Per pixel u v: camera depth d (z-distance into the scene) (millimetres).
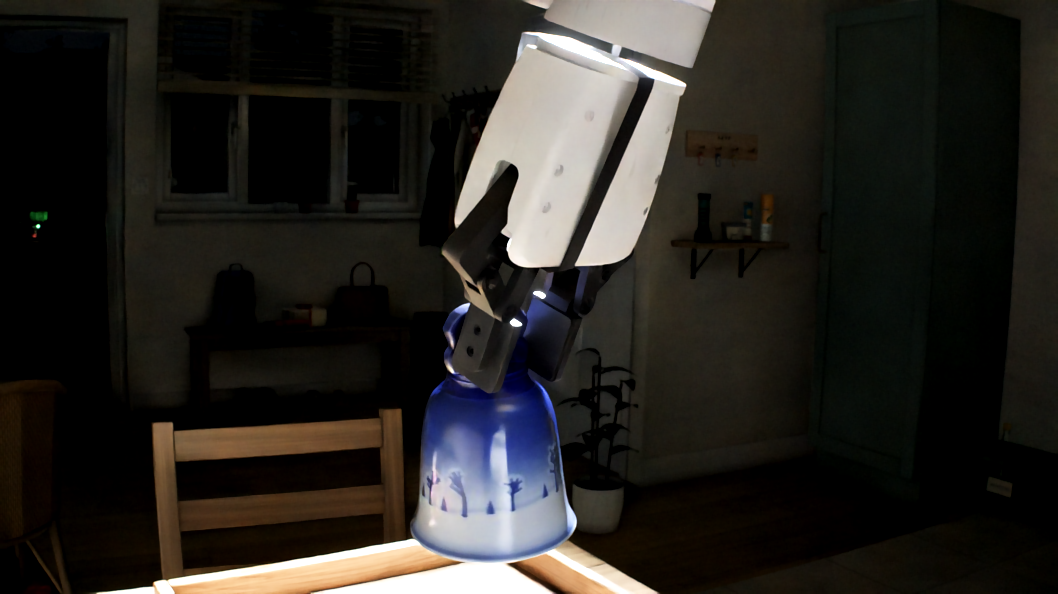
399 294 5528
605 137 437
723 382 4055
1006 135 3626
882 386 3689
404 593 1063
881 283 3684
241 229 5055
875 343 3720
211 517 1433
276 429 1478
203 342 4683
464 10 5289
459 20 5352
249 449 1460
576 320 505
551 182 428
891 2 4260
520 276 456
